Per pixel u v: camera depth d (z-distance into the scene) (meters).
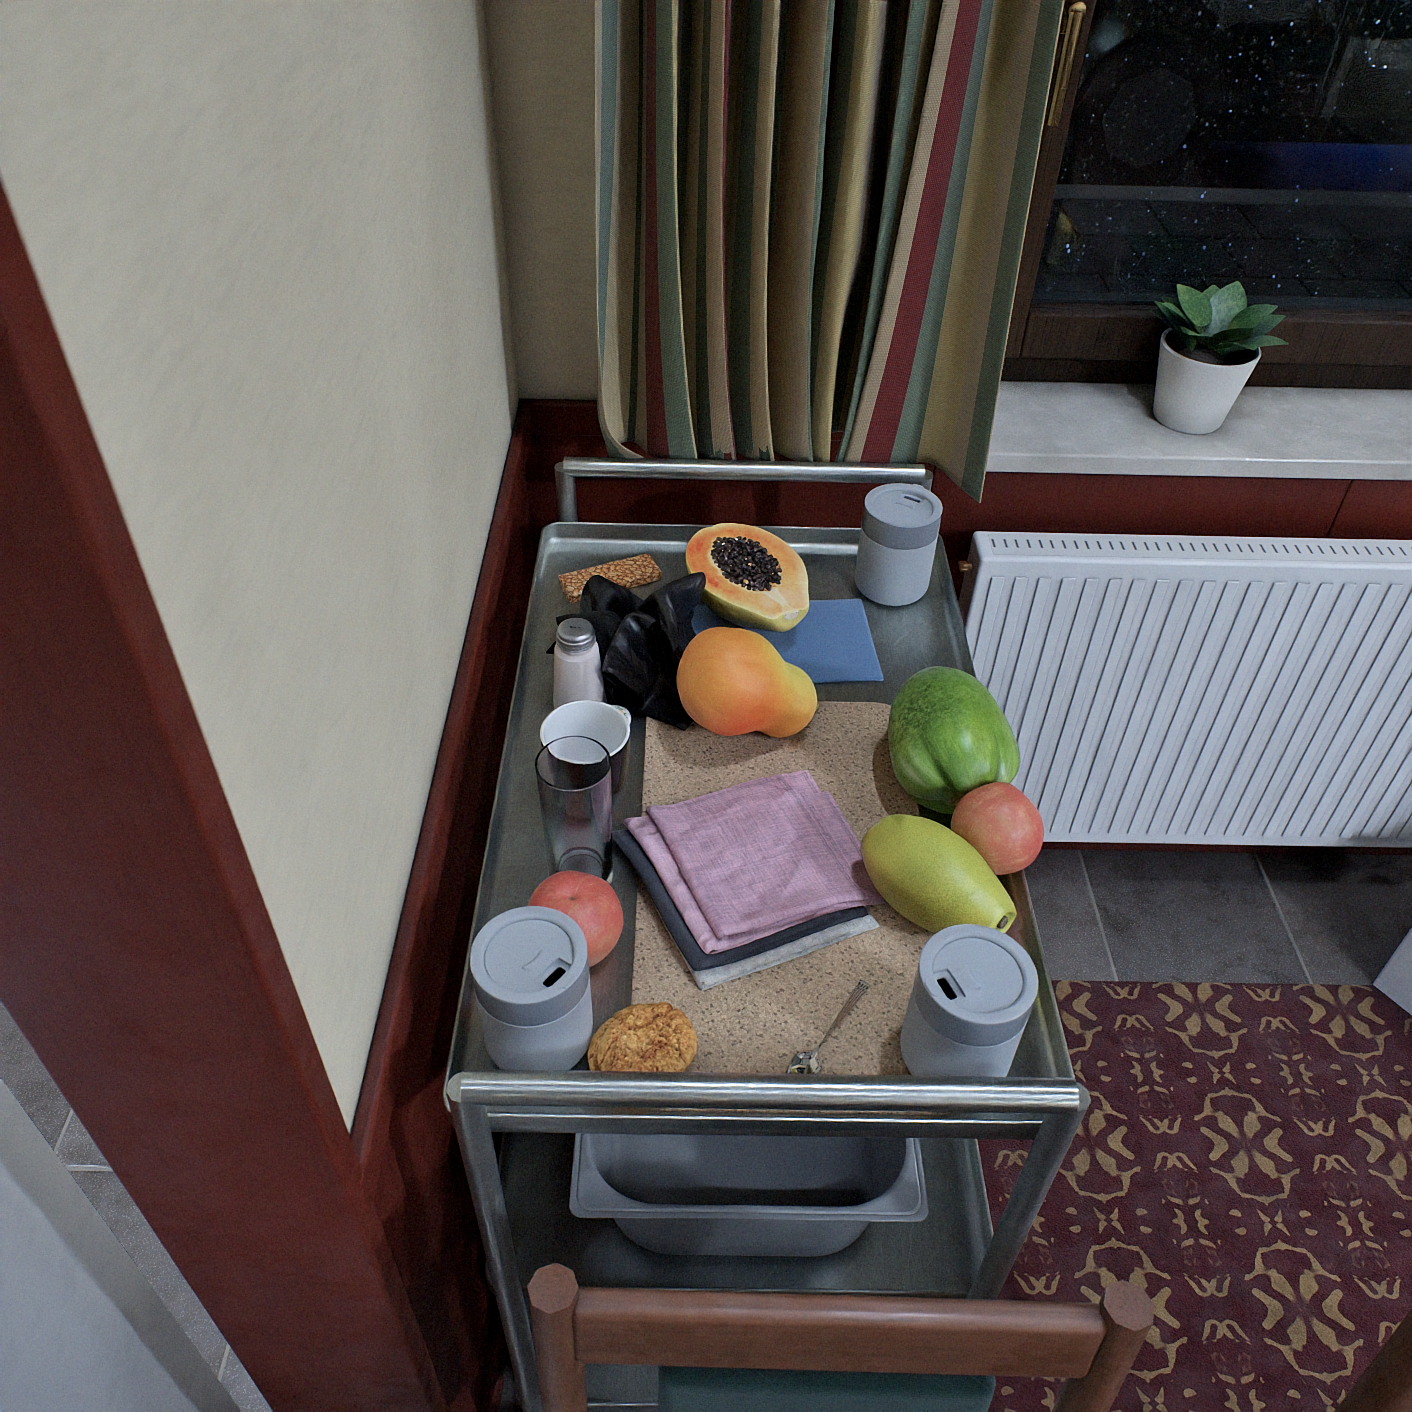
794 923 1.075
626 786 1.216
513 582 1.612
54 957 0.623
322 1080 0.743
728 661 1.161
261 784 0.669
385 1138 0.900
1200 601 1.721
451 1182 1.250
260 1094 0.717
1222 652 1.787
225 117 0.601
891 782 1.222
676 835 1.135
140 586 0.484
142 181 0.512
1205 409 1.625
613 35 1.183
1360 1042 1.971
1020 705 1.865
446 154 1.131
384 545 0.928
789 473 1.466
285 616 0.704
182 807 0.544
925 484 1.475
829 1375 0.848
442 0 1.101
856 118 1.209
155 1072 0.700
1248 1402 1.574
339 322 0.800
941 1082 0.863
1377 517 1.764
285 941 0.714
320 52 0.749
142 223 0.513
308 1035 0.713
